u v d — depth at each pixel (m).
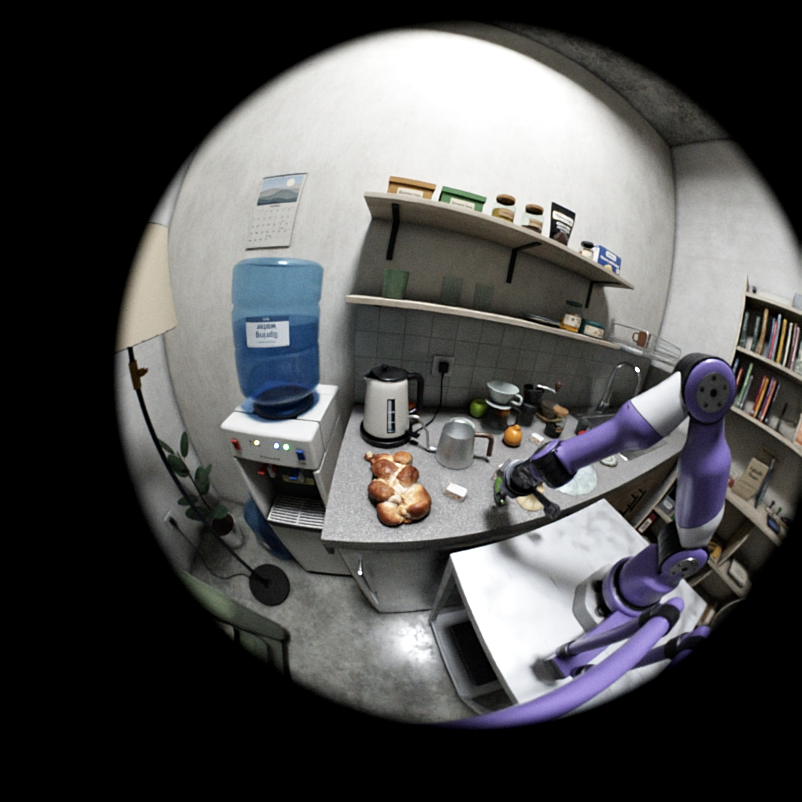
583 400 1.220
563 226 0.685
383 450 0.608
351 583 0.701
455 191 0.515
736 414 0.682
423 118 0.464
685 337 1.088
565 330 0.830
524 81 0.416
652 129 0.608
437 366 0.860
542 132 0.585
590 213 0.808
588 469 0.637
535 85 0.434
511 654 0.142
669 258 1.083
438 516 0.435
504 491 0.380
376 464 0.471
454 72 0.350
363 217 0.588
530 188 0.699
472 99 0.453
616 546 0.337
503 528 0.434
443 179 0.608
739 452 0.612
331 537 0.308
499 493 0.419
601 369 1.178
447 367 0.848
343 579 0.705
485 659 0.354
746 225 0.419
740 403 0.583
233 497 0.749
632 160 0.719
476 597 0.242
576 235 0.835
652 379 1.361
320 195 0.498
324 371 0.743
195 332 0.455
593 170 0.714
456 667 0.342
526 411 0.876
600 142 0.643
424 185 0.484
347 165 0.480
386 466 0.462
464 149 0.569
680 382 0.145
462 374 0.915
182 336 0.420
